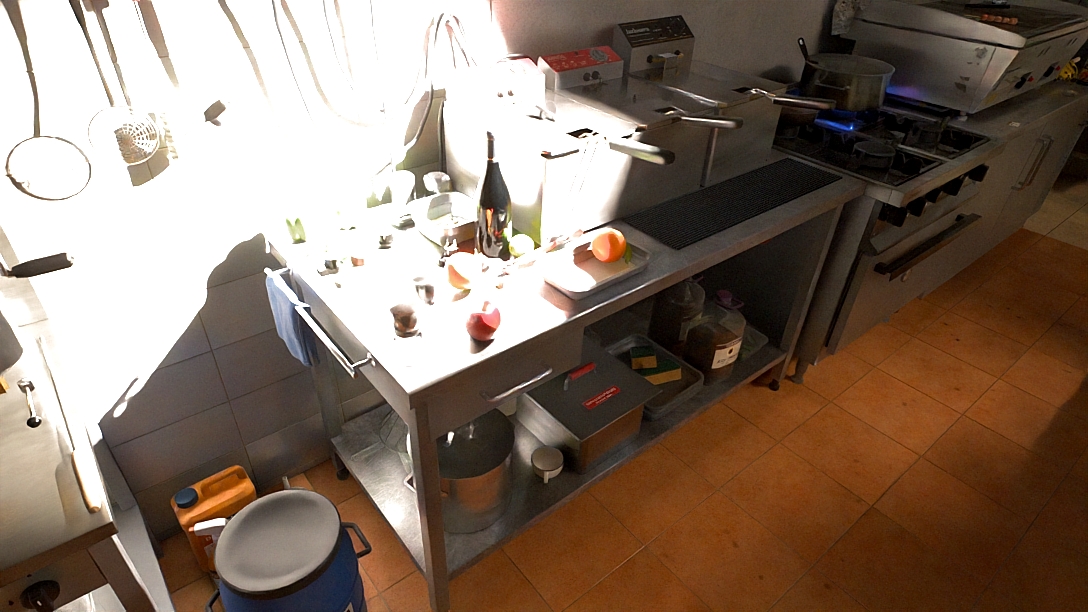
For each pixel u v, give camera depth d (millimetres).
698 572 1801
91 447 1086
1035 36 2281
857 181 1955
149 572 1498
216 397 1719
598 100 1704
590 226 1605
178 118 1295
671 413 2041
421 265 1457
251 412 1813
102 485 1014
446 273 1332
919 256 2158
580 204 1541
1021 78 2544
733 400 2397
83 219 1324
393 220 1611
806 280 2162
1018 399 2461
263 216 1564
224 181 1466
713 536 1901
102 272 1394
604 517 1942
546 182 1433
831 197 1852
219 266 1553
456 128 1648
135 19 1222
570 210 1529
